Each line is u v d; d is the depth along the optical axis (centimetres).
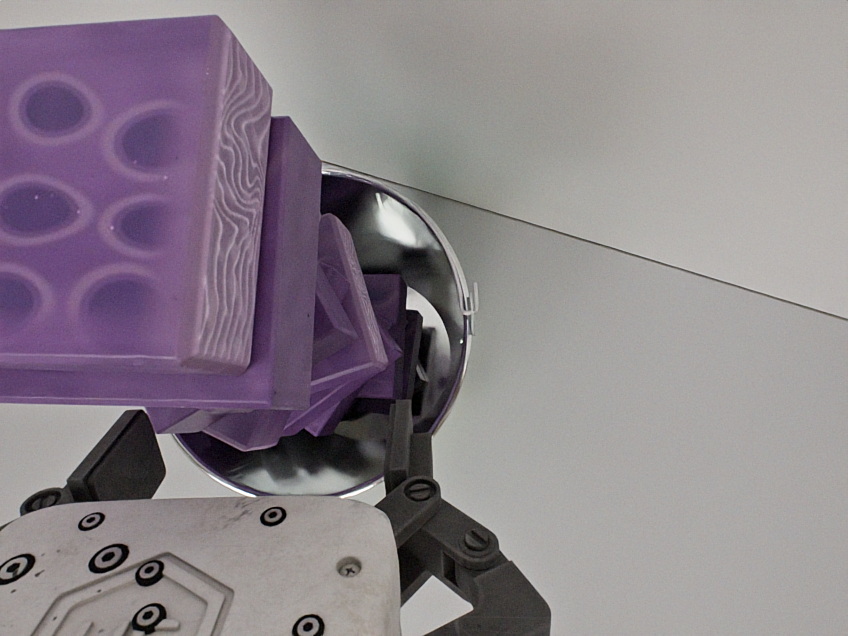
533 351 39.1
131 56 10.5
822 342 36.8
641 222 33.7
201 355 9.8
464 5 20.6
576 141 27.2
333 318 17.3
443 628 13.0
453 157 34.2
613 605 35.9
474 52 23.2
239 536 12.9
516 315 39.7
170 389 12.1
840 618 34.1
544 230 40.4
